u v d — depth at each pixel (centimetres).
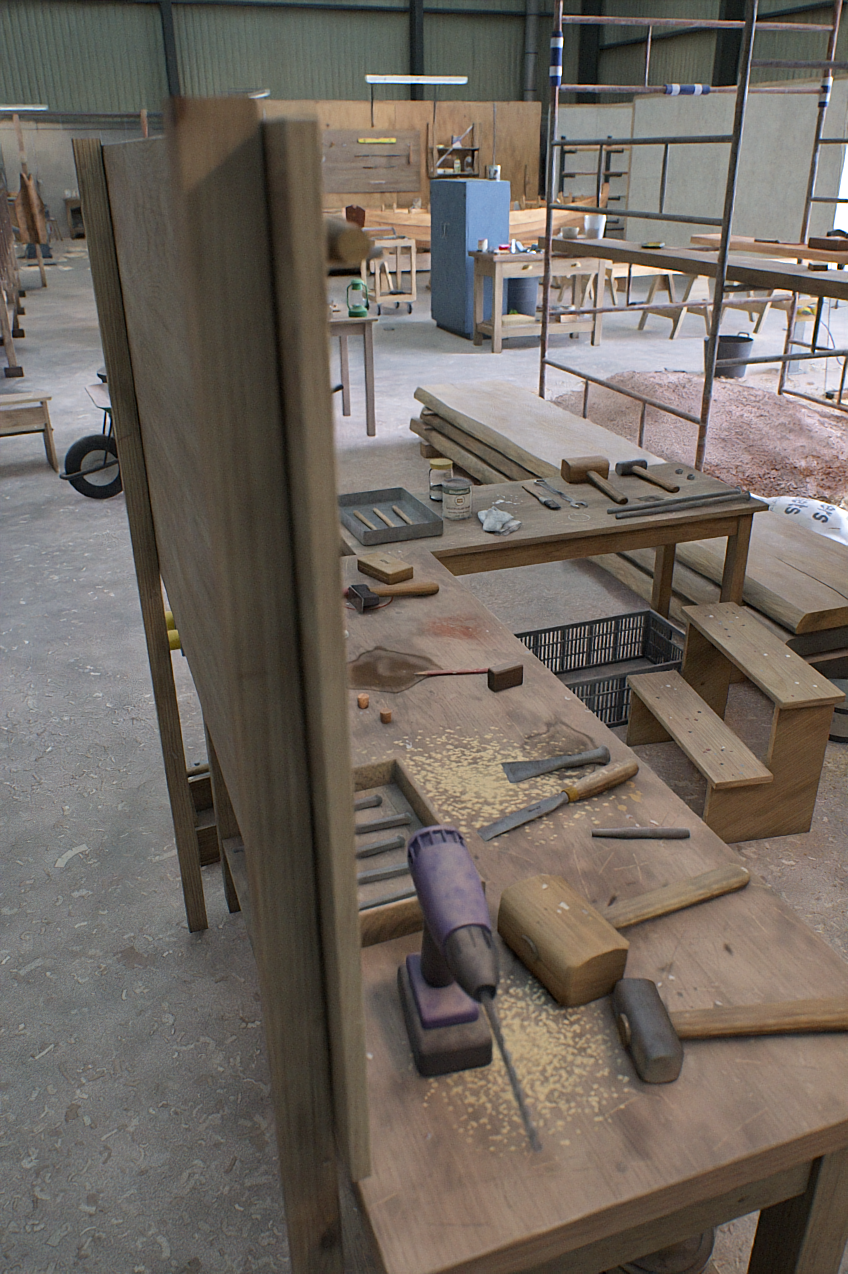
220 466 58.3
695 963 113.2
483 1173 90.1
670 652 351.2
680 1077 99.3
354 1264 145.7
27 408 569.9
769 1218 116.7
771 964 112.9
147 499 193.8
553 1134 93.6
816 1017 102.8
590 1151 92.0
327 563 58.0
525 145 1591.1
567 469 323.0
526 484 320.4
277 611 63.4
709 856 130.3
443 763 150.7
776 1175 105.1
